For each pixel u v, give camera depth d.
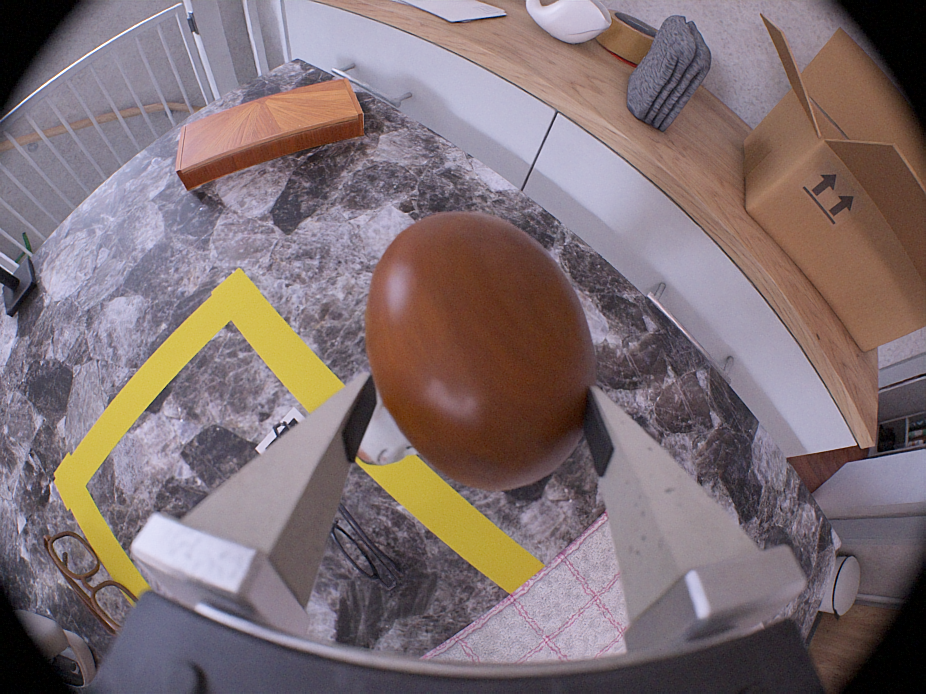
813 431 0.335
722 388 0.338
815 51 0.244
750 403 0.408
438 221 0.120
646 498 0.073
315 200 0.329
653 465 0.083
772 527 0.293
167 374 0.251
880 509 0.657
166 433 0.236
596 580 0.251
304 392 0.270
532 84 0.326
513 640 0.227
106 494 0.205
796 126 0.237
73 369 0.229
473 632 0.225
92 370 0.234
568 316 0.122
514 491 0.272
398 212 0.338
